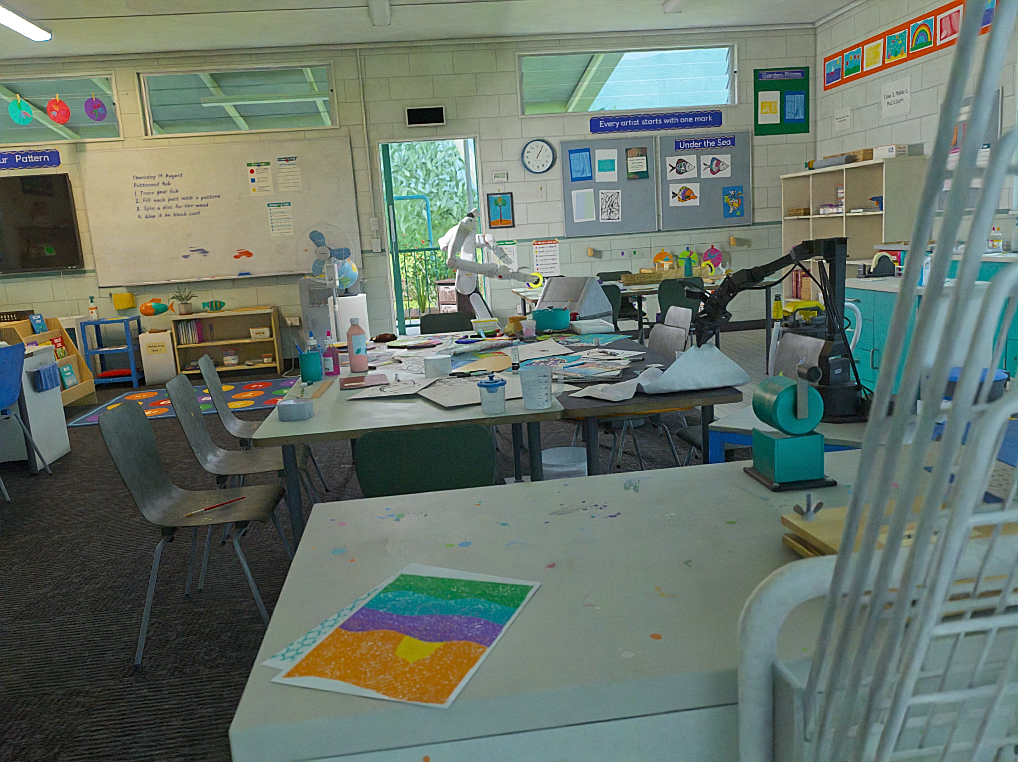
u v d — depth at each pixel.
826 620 0.460
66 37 6.525
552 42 7.598
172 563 3.095
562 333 3.983
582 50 7.633
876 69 6.915
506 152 7.721
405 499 1.036
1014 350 4.824
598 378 2.679
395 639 0.673
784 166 8.047
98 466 4.628
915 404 1.997
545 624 0.683
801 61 7.890
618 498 0.984
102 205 7.385
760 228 8.127
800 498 0.941
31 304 7.473
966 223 5.963
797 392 0.954
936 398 0.346
